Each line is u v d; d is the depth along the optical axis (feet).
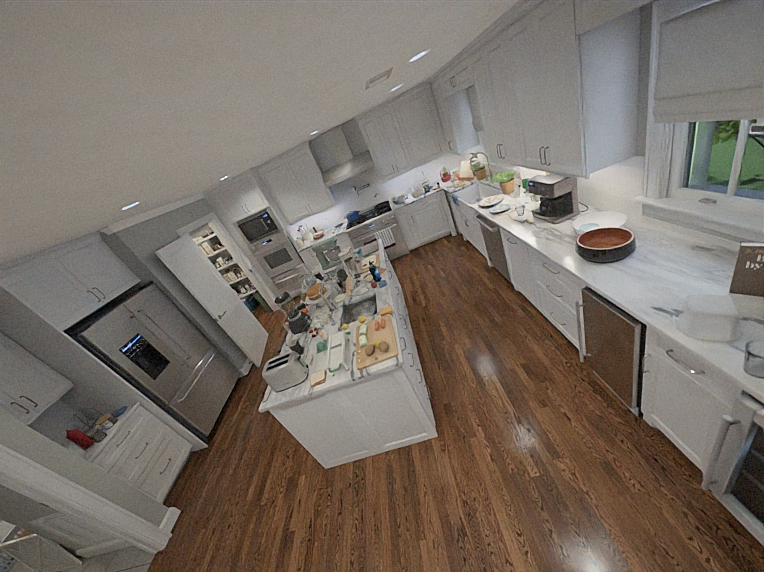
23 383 7.245
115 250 9.720
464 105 12.350
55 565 8.048
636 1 3.602
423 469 6.427
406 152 14.866
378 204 16.776
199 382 10.378
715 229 4.699
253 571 6.108
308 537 6.224
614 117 5.282
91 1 1.217
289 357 6.142
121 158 3.395
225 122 4.015
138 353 8.839
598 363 5.986
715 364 3.358
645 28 4.587
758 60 3.360
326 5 2.188
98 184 4.013
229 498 7.851
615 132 5.407
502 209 9.370
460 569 4.849
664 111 4.569
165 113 2.727
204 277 12.042
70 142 2.380
